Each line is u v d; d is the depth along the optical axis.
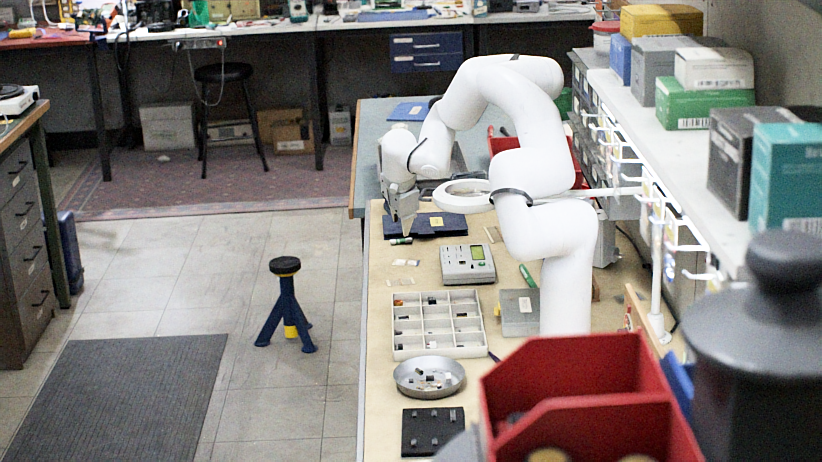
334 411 3.498
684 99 1.540
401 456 1.789
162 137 6.270
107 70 6.250
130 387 3.681
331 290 4.379
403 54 5.591
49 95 6.288
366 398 1.980
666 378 0.926
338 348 3.907
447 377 2.003
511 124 3.754
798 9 1.474
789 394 0.704
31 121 3.847
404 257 2.589
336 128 6.191
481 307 2.318
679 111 1.546
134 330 4.101
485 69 2.036
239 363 3.827
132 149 6.348
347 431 3.382
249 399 3.588
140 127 6.377
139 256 4.793
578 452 0.851
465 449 0.938
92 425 3.452
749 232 1.187
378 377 2.051
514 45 6.280
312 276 4.516
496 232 2.715
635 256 2.538
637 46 1.693
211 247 4.860
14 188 3.788
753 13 1.668
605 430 0.845
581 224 1.958
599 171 2.185
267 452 3.284
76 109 6.324
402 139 2.361
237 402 3.572
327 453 3.269
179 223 5.161
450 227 2.713
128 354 3.911
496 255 2.578
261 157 5.814
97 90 5.610
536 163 1.953
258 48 6.237
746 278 1.112
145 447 3.322
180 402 3.574
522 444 0.847
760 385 0.700
